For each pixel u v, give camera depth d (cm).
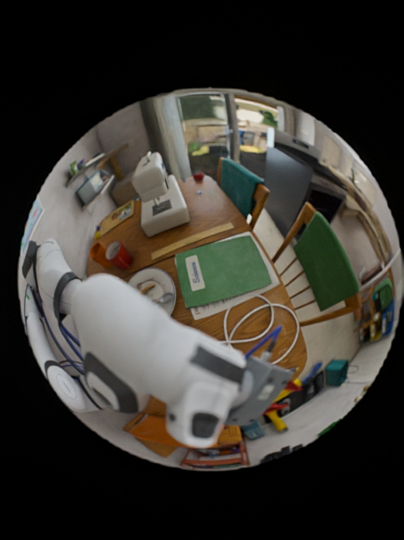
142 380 7.5
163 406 27.6
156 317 10.4
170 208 44.2
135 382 7.5
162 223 46.2
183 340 10.0
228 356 10.4
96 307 7.9
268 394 9.0
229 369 9.1
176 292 42.0
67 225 33.6
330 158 76.6
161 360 8.2
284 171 77.5
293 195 85.5
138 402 7.3
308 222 36.2
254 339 34.7
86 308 7.6
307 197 72.5
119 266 43.0
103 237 56.6
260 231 138.2
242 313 38.2
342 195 58.2
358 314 79.0
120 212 60.9
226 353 10.7
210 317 38.6
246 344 34.9
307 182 59.8
